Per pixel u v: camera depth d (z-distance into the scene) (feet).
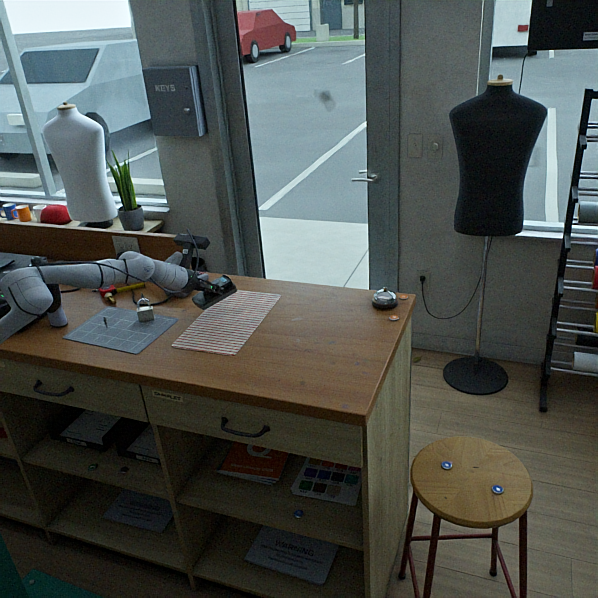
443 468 5.593
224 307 6.425
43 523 7.559
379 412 5.269
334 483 6.325
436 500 5.256
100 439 7.233
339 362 5.341
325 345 5.611
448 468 5.569
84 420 7.586
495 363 10.630
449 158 9.453
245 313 6.271
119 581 7.202
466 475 5.495
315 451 5.099
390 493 6.327
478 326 9.890
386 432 5.706
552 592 6.686
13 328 4.498
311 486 6.310
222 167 10.969
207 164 11.097
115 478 6.642
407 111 9.344
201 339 5.858
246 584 6.649
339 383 5.059
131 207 11.512
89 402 5.919
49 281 4.727
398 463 6.626
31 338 6.121
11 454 7.123
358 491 6.202
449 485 5.401
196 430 5.532
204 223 11.755
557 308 9.158
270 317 6.167
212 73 10.187
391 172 9.862
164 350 5.731
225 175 11.027
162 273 5.441
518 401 9.705
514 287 10.074
